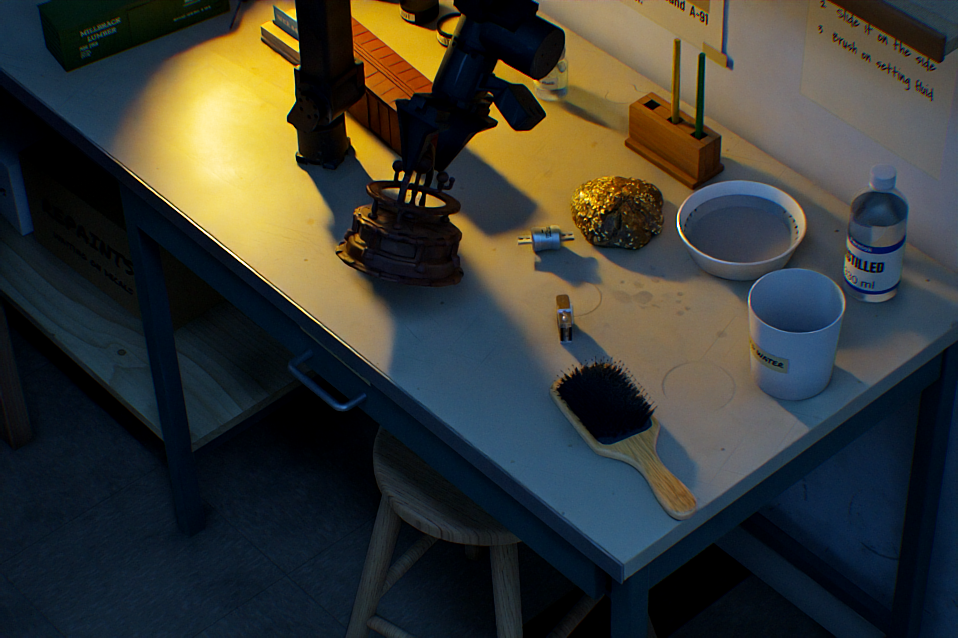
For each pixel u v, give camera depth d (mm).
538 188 2925
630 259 2826
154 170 2982
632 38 3074
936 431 2883
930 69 2663
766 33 2858
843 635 3358
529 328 2749
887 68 2718
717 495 2553
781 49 2851
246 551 3539
